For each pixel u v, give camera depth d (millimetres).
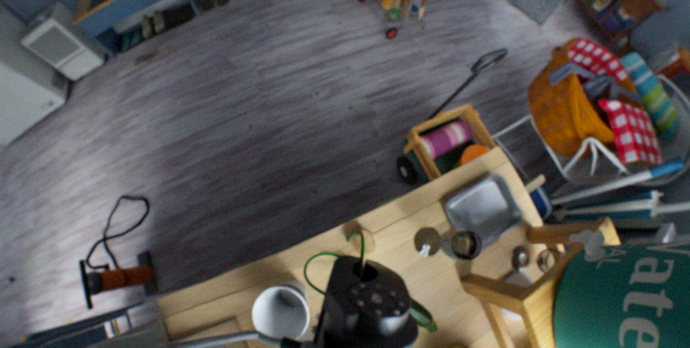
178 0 1694
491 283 315
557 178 1235
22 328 847
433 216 431
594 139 582
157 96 1403
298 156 1269
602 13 1568
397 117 1350
